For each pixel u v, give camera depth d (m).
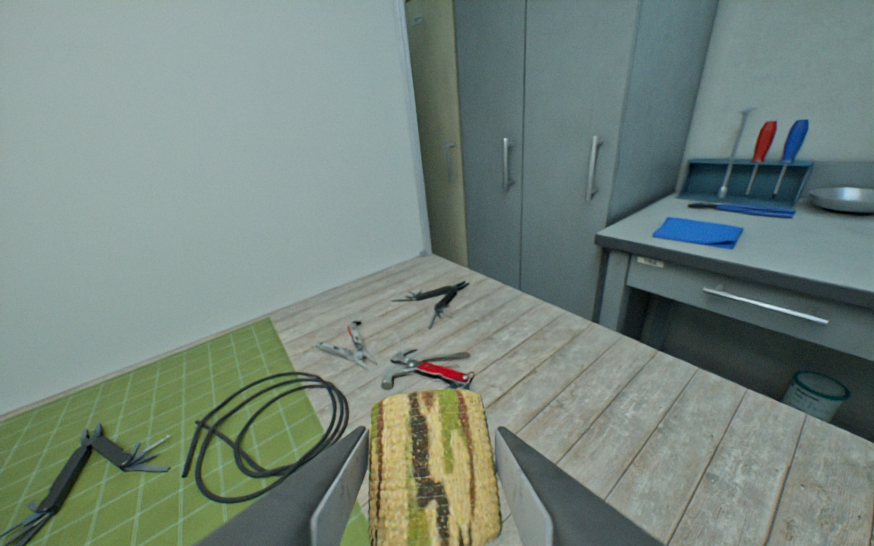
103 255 0.608
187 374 0.637
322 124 0.776
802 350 1.005
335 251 0.894
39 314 0.579
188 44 0.594
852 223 0.702
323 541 0.074
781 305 0.590
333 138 0.801
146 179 0.613
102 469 0.462
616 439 0.423
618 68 0.732
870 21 0.724
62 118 0.529
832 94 0.799
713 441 0.408
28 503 0.427
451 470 0.104
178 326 0.717
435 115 1.304
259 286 0.797
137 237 0.630
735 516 0.334
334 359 0.633
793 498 0.343
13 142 0.506
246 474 0.427
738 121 0.949
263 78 0.678
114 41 0.539
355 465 0.105
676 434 0.421
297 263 0.838
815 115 0.831
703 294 0.685
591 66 0.776
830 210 0.772
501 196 1.159
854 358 0.920
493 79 1.018
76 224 0.574
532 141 0.979
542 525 0.072
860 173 0.792
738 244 0.667
